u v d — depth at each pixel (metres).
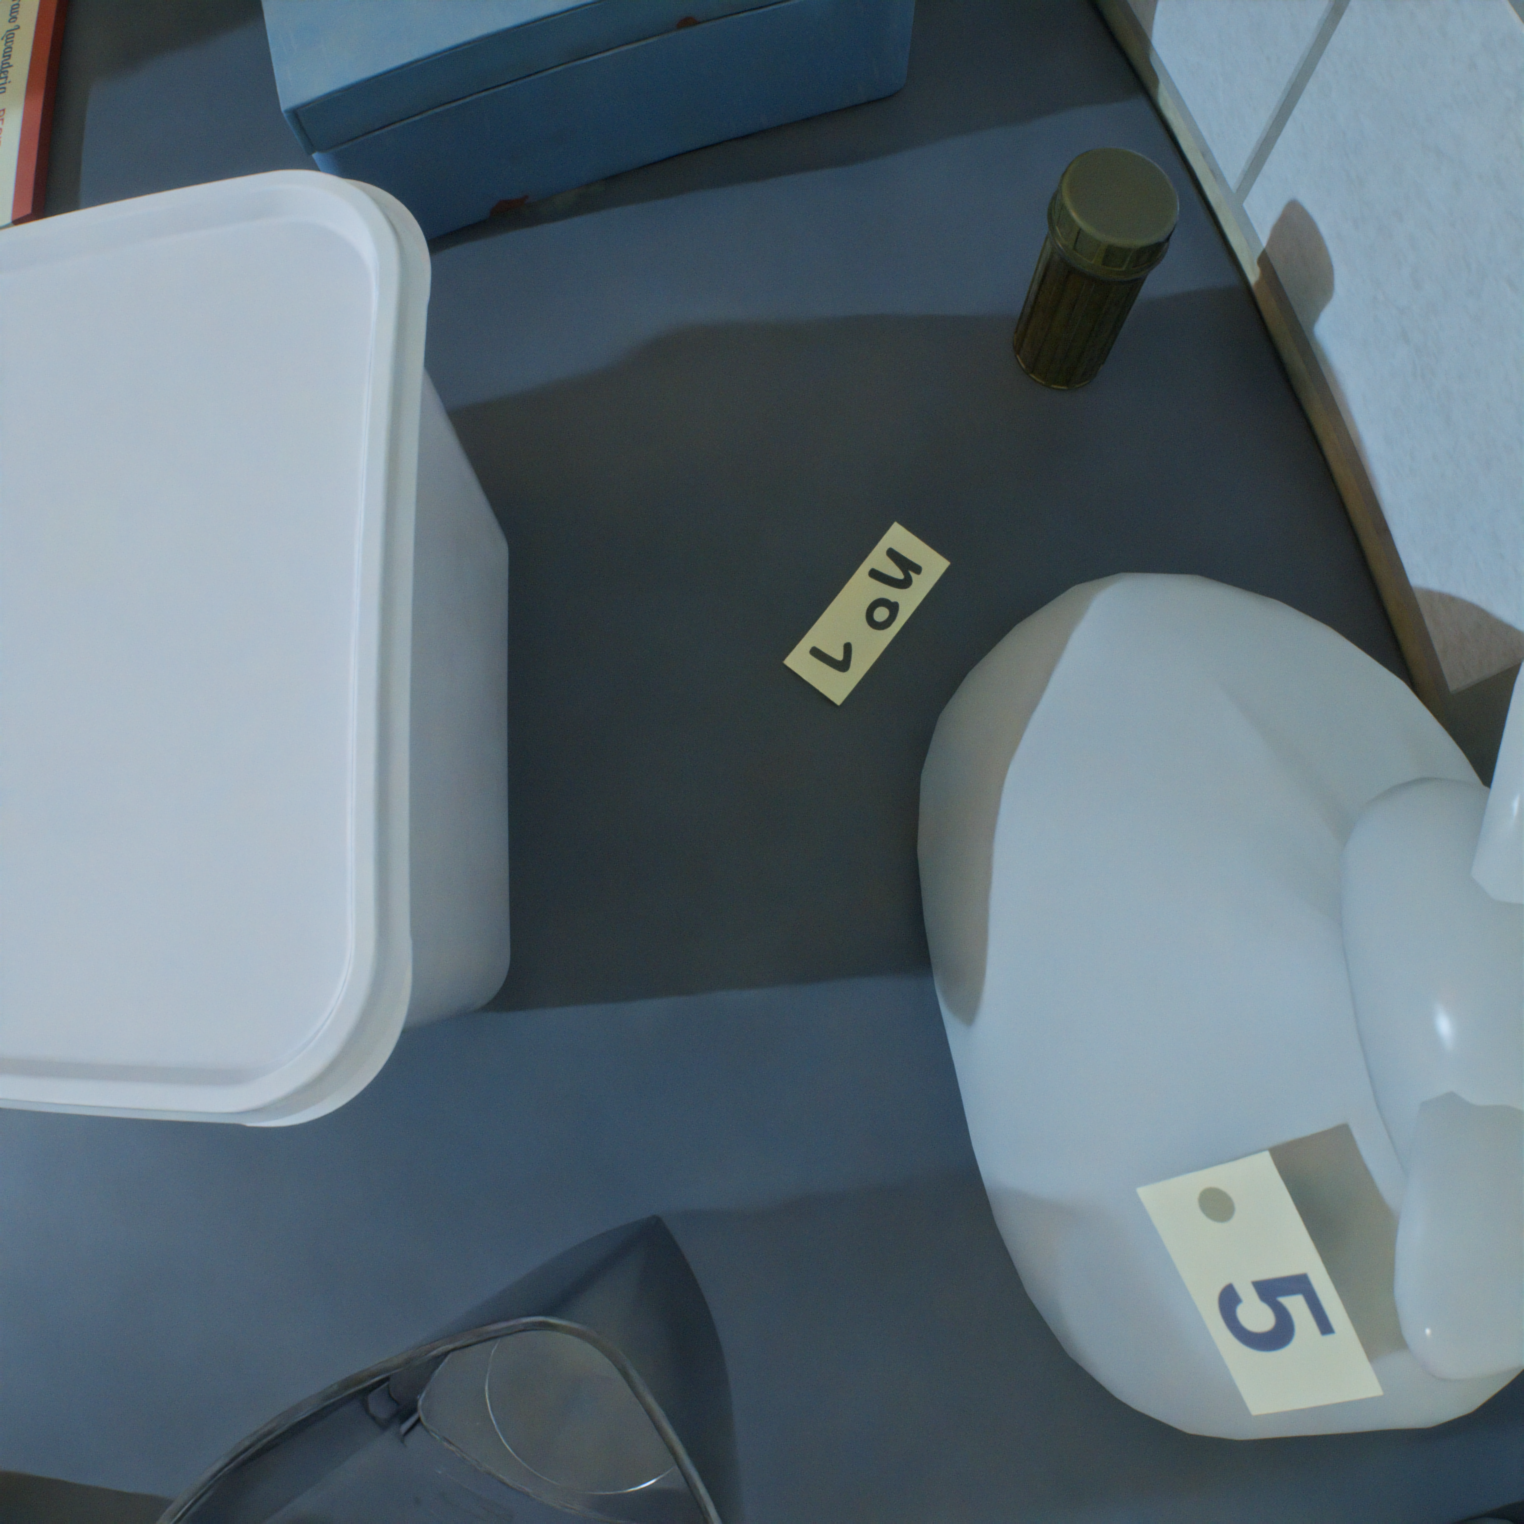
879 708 0.348
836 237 0.373
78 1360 0.318
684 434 0.362
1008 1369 0.318
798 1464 0.314
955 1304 0.321
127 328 0.217
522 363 0.367
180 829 0.201
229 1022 0.195
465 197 0.356
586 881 0.341
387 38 0.293
